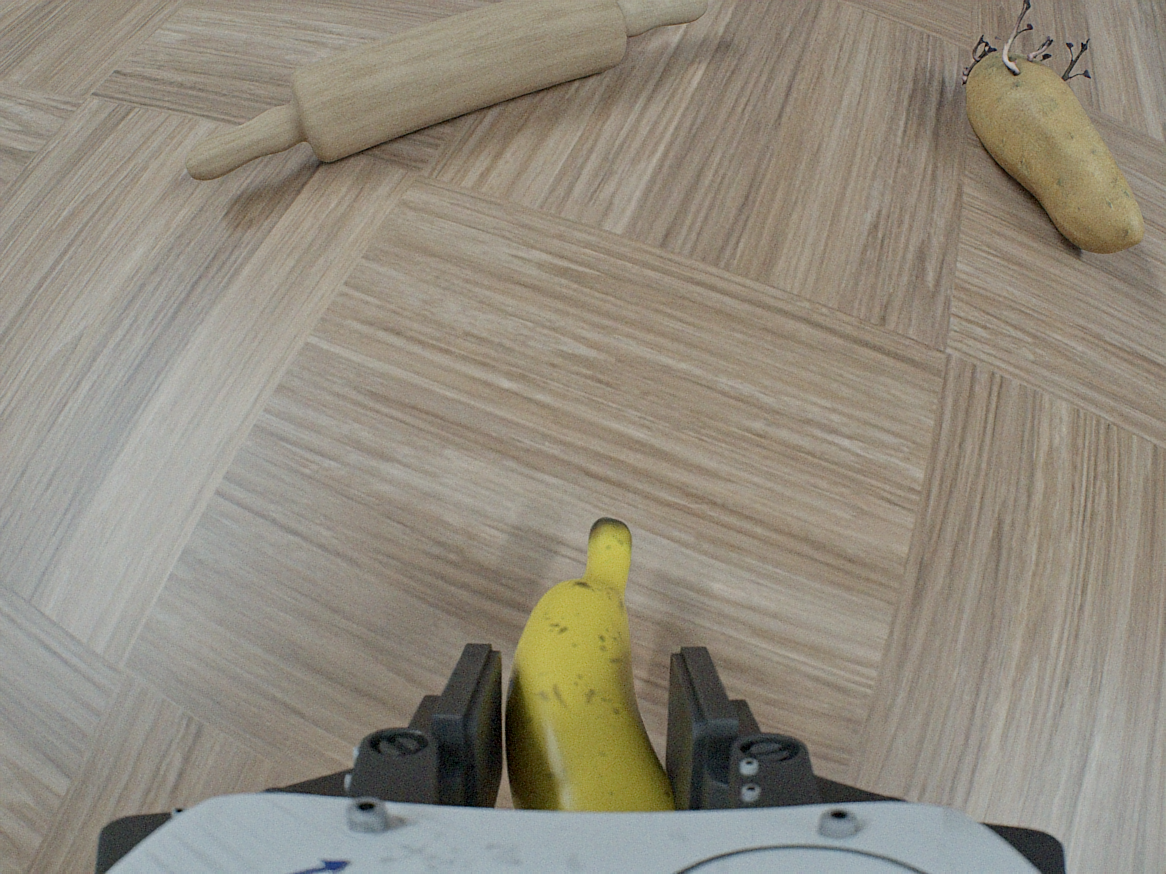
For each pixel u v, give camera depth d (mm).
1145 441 243
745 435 241
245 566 218
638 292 265
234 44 335
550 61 286
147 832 84
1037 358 257
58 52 343
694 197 286
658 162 294
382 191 285
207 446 236
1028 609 215
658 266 270
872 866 62
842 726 200
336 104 260
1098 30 373
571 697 142
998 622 213
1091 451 240
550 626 157
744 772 100
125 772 187
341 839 68
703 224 280
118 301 262
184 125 307
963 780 191
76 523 222
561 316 260
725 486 233
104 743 190
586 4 282
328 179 288
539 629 157
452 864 64
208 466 233
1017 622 213
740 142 301
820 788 103
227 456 234
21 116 318
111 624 207
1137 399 251
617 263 270
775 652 210
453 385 247
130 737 192
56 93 325
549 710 140
